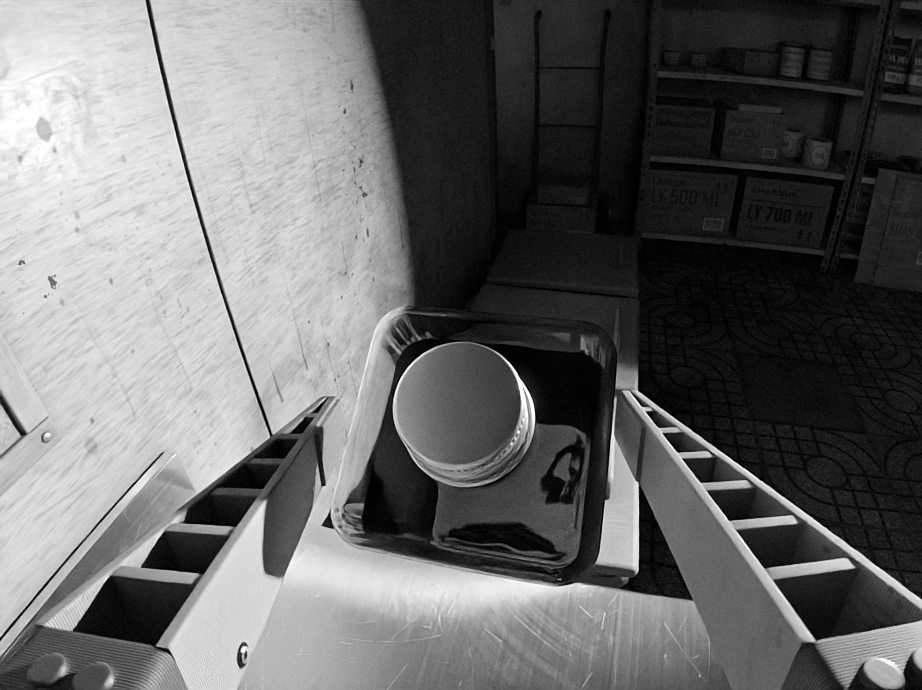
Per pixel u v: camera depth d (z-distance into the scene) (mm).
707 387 1751
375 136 746
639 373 1841
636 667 301
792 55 1994
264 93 492
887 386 1673
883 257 2224
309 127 579
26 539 295
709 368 1839
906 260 2190
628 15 2422
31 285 290
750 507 80
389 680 306
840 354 1854
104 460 361
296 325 609
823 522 1246
